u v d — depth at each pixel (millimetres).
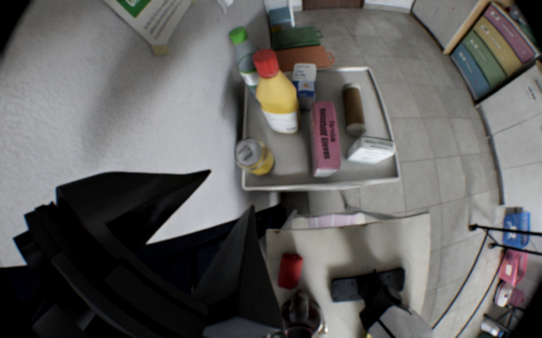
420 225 270
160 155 172
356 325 248
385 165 309
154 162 162
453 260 661
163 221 75
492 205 601
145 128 149
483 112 717
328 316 274
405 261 261
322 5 1450
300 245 334
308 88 325
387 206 940
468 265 584
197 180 83
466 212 709
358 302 266
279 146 377
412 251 261
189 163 231
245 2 576
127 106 122
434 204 830
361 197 1003
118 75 104
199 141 261
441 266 690
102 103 92
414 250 260
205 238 278
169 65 179
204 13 249
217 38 321
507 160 478
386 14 1265
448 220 761
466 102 842
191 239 238
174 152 199
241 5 512
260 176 373
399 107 1044
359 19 1330
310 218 742
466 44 630
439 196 827
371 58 1190
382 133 324
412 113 1005
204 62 272
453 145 849
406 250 267
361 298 254
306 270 317
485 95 651
